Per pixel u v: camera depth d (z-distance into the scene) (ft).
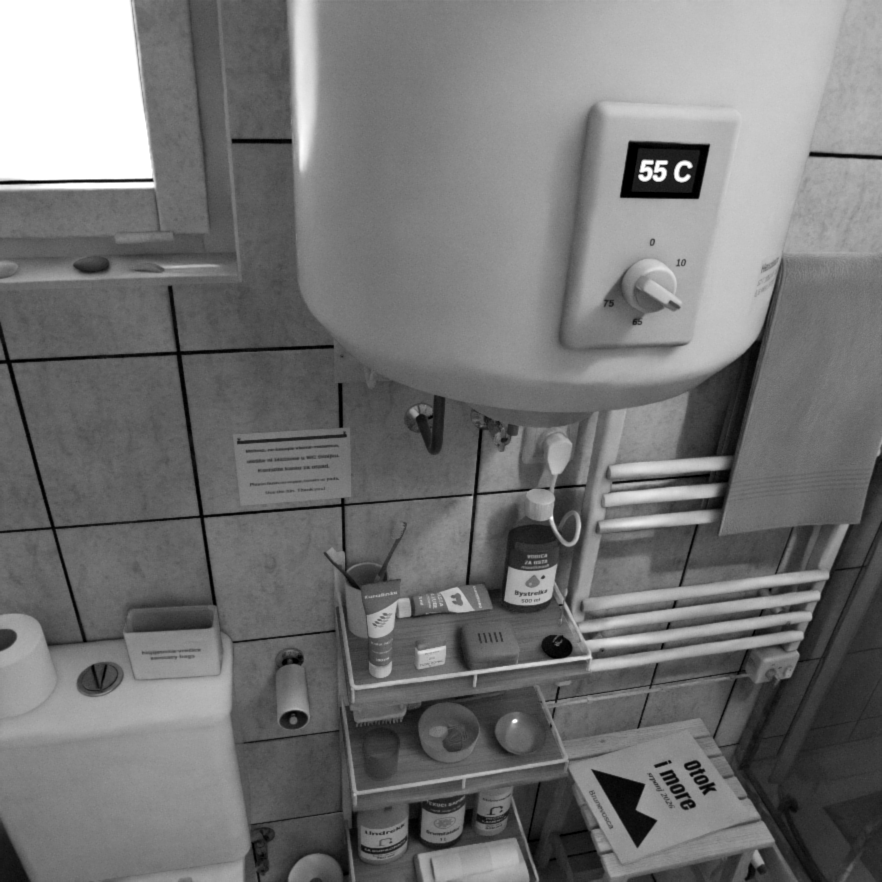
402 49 1.491
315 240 1.921
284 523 3.606
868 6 2.900
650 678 4.844
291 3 1.750
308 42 1.689
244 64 2.568
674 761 4.644
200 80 2.847
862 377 3.448
